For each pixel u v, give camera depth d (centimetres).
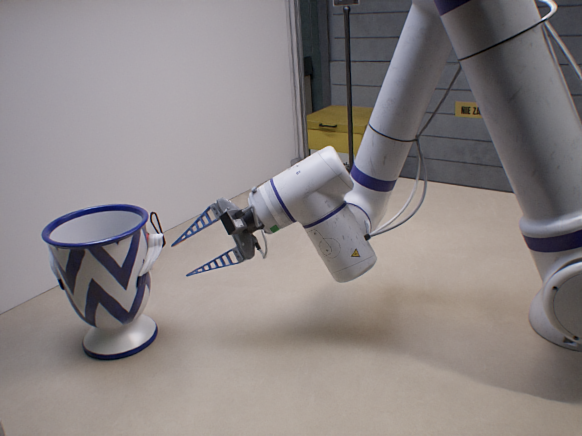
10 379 118.2
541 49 85.1
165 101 174.1
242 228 110.0
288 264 155.6
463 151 350.3
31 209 145.1
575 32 297.5
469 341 117.8
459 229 167.4
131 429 102.0
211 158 194.5
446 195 192.7
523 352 113.1
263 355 119.0
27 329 135.6
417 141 116.9
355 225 113.3
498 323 122.8
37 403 110.6
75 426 103.8
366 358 115.3
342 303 135.2
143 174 172.1
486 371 108.8
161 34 168.5
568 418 96.2
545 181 89.2
